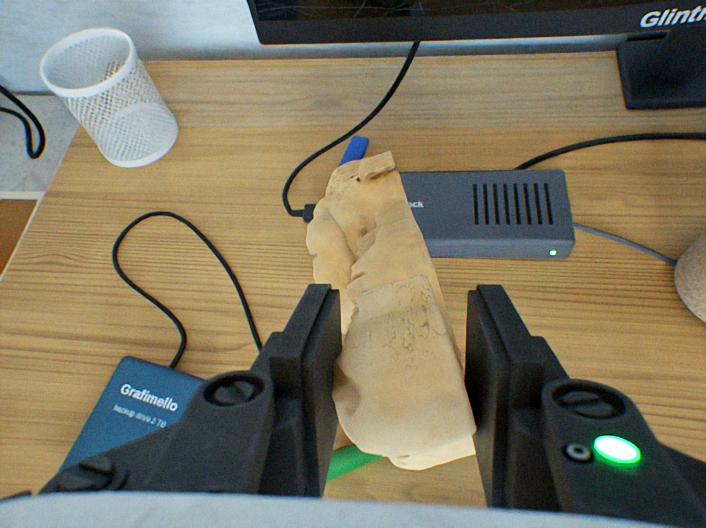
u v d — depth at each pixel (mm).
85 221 481
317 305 102
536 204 399
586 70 501
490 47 573
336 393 100
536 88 498
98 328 422
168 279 438
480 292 108
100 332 420
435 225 401
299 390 82
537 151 460
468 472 337
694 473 65
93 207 488
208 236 456
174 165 503
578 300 386
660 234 406
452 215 404
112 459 70
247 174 487
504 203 403
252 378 81
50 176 626
